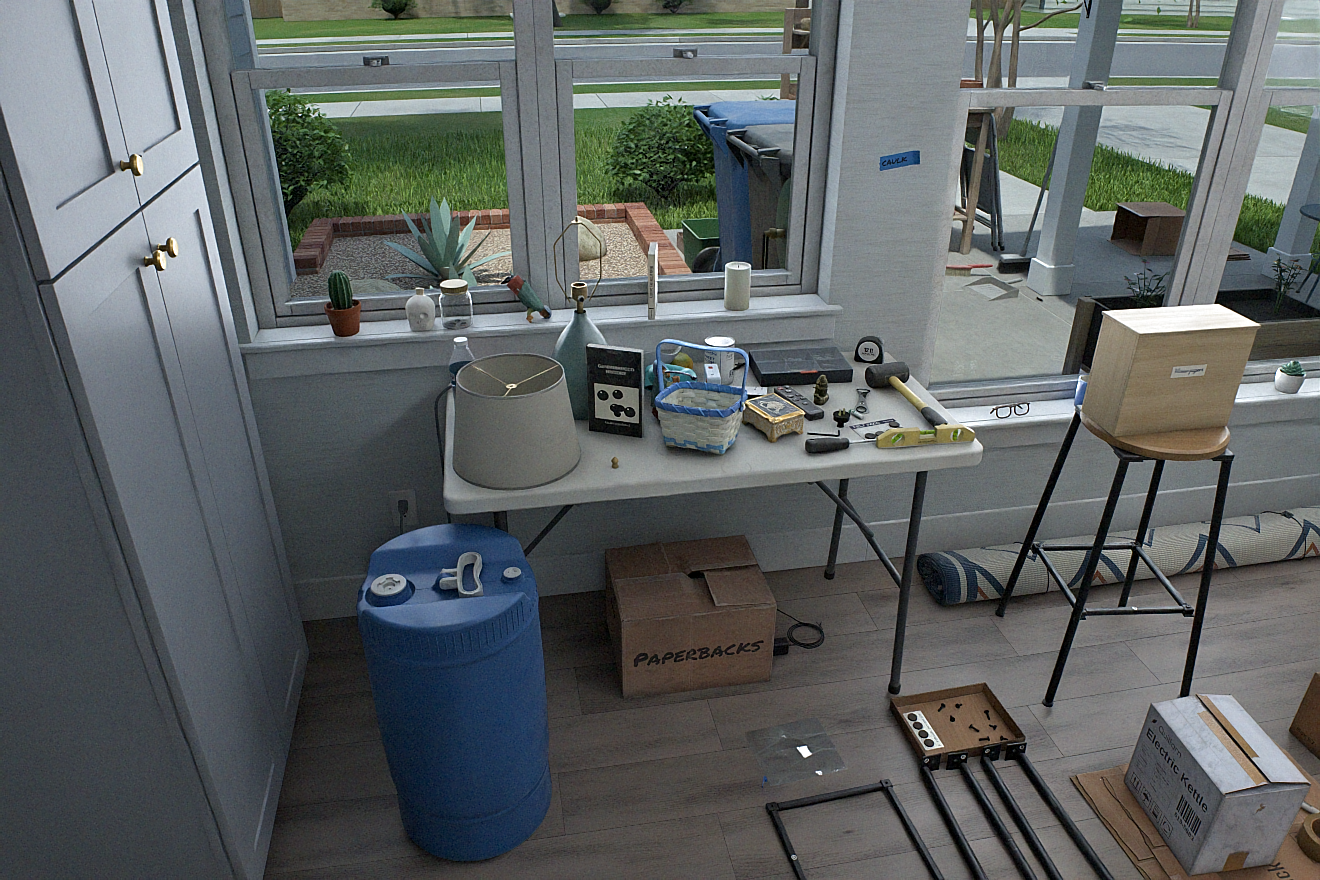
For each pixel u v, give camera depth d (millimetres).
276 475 2465
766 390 2281
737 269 2416
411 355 2360
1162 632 2630
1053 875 1914
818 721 2339
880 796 2129
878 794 2134
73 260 1214
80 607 1376
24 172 1095
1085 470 2953
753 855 1991
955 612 2720
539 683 1889
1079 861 1965
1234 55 2520
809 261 2549
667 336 2461
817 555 2901
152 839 1620
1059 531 3038
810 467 2001
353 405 2411
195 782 1567
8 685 1418
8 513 1285
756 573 2459
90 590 1365
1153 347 2019
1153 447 2075
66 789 1534
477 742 1793
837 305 2511
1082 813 2077
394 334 2329
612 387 2074
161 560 1459
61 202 1203
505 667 1756
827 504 2832
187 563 1576
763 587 2405
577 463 2000
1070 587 2773
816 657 2551
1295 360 3029
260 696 1915
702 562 2490
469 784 1841
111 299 1346
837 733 2303
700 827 2056
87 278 1254
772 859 1981
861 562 2943
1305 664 2501
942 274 2646
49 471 1267
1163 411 2109
